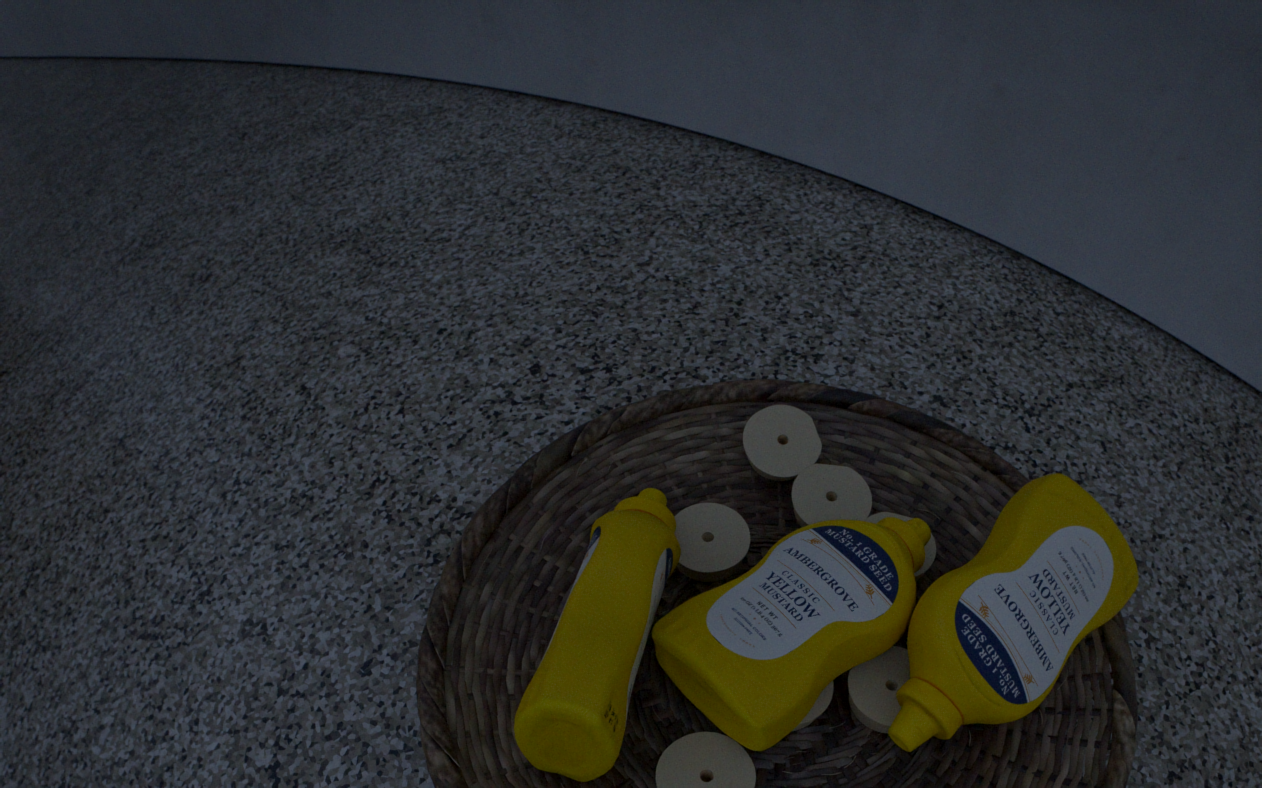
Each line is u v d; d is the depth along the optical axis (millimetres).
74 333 562
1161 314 566
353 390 525
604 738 338
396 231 591
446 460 503
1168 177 446
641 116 654
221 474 500
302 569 475
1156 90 386
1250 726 466
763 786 423
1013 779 417
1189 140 407
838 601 382
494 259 574
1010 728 433
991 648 367
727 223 595
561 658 326
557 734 349
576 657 328
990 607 366
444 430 512
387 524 487
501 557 436
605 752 352
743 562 476
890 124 540
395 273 570
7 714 438
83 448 512
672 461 479
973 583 367
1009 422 531
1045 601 370
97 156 693
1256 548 512
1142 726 462
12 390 540
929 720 379
